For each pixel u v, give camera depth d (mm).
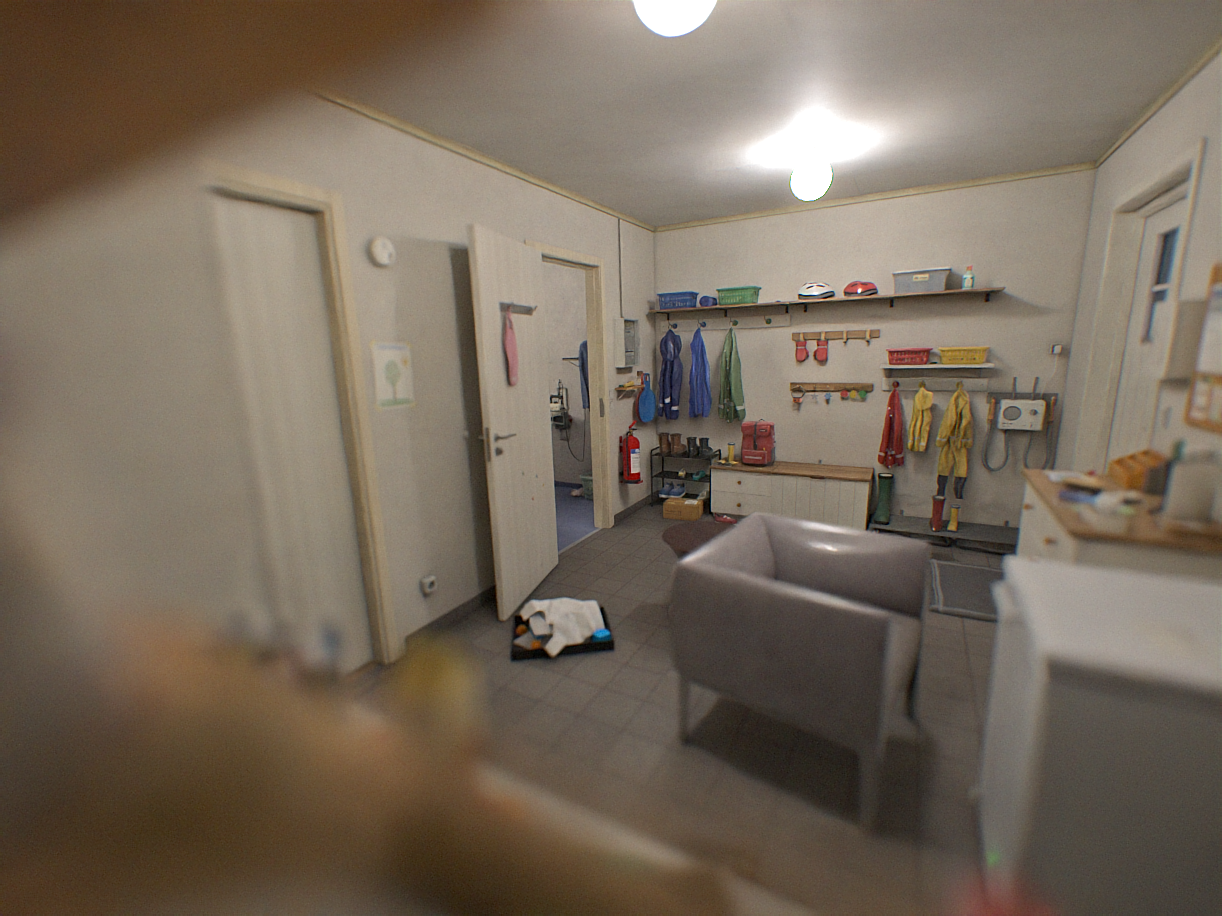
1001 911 358
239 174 1869
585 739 2046
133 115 206
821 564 2081
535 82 2123
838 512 4077
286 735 178
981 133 2804
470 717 633
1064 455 3476
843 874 1497
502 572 2878
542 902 161
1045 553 2021
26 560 192
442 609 2880
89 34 154
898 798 1739
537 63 1982
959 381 3861
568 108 2361
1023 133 2822
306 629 2305
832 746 1971
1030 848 1148
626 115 2451
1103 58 2075
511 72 2041
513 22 155
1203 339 1859
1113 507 1627
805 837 1613
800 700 1650
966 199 3653
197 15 147
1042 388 3655
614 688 2346
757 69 2076
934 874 1489
